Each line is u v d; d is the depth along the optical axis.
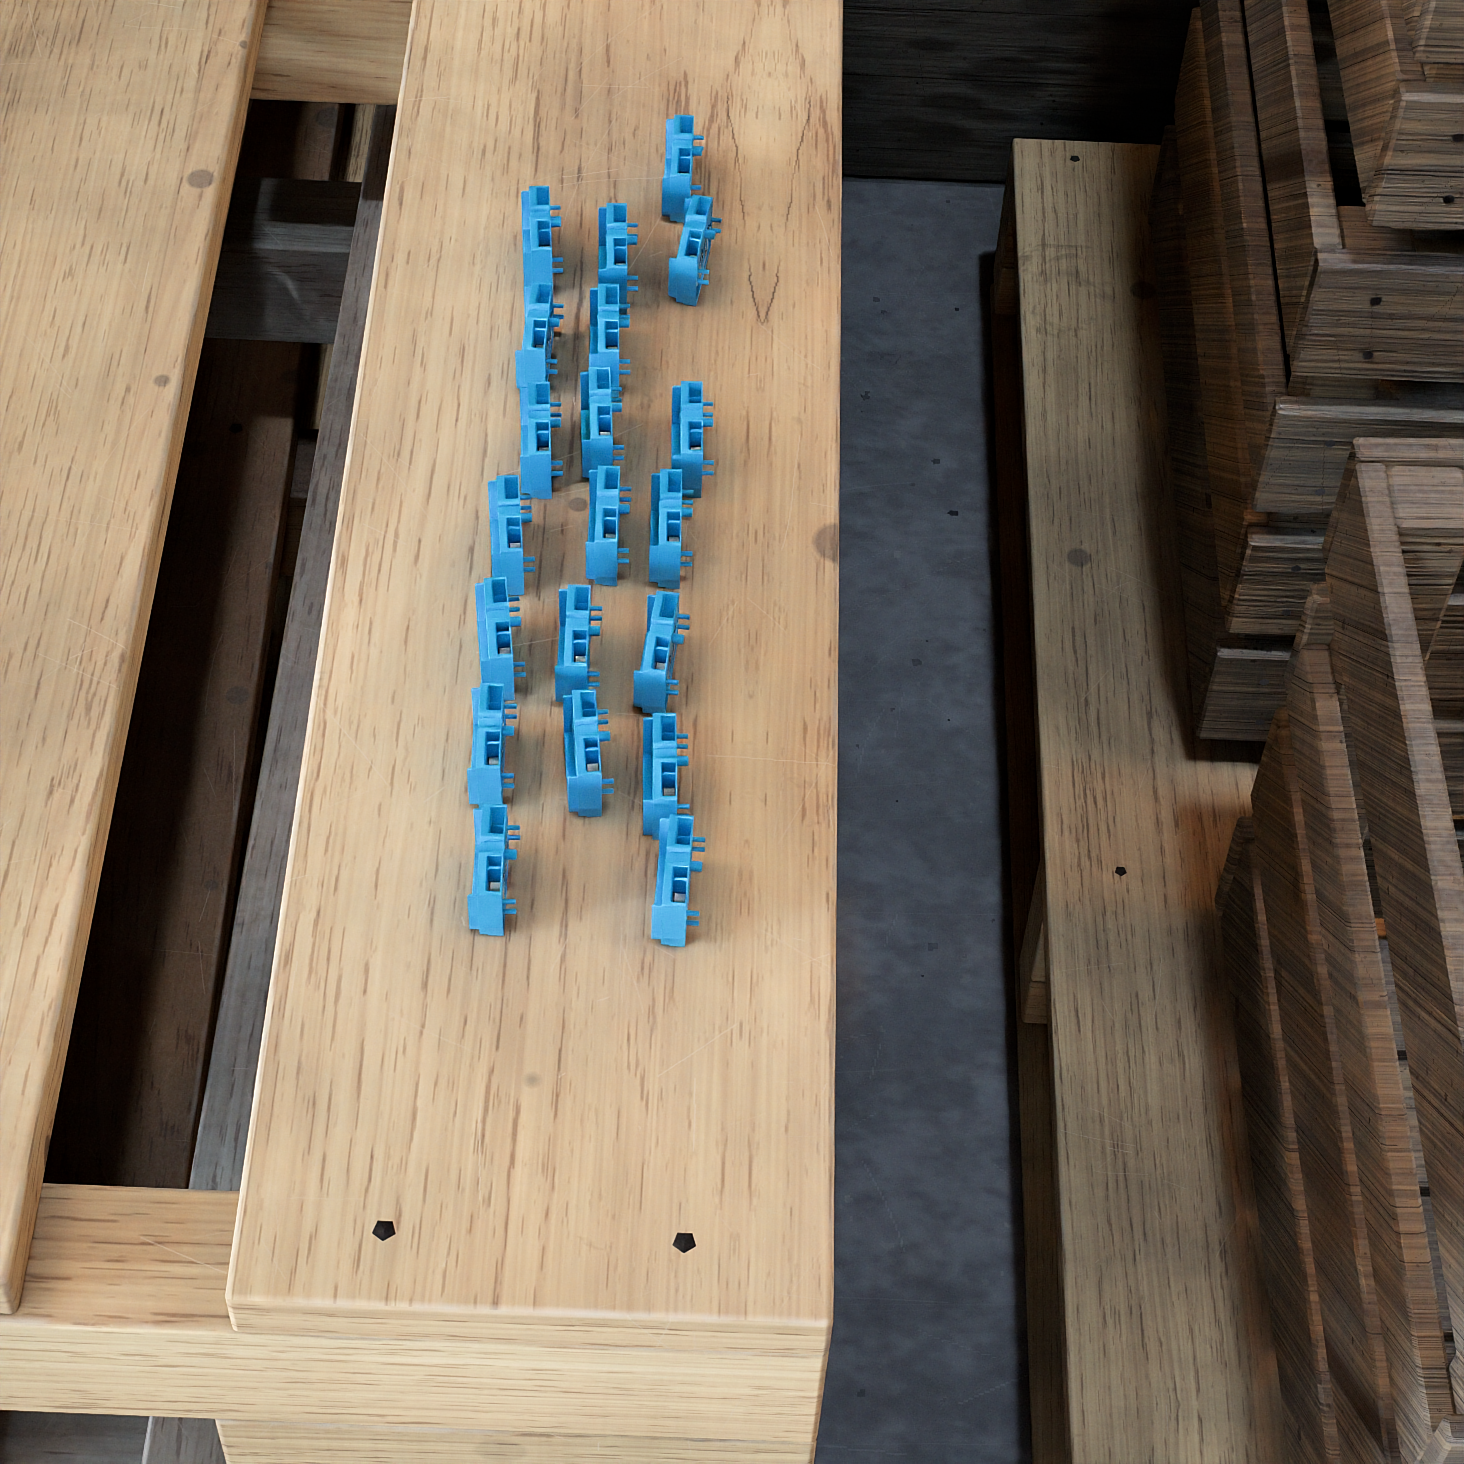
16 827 0.749
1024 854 1.507
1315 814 1.134
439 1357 0.693
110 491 0.819
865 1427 1.324
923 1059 1.442
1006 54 1.743
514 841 0.751
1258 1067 1.232
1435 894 0.962
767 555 0.813
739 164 0.909
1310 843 1.142
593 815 0.756
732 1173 0.696
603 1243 0.683
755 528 0.818
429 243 0.883
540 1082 0.709
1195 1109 1.286
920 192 1.819
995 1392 1.337
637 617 0.798
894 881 1.505
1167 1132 1.279
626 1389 0.705
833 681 0.787
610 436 0.811
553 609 0.798
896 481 1.672
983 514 1.659
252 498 1.150
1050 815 1.380
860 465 1.679
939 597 1.621
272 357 1.197
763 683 0.785
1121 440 1.527
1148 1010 1.316
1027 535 1.499
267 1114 0.701
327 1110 0.702
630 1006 0.723
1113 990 1.322
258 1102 0.703
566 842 0.752
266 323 1.116
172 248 0.878
